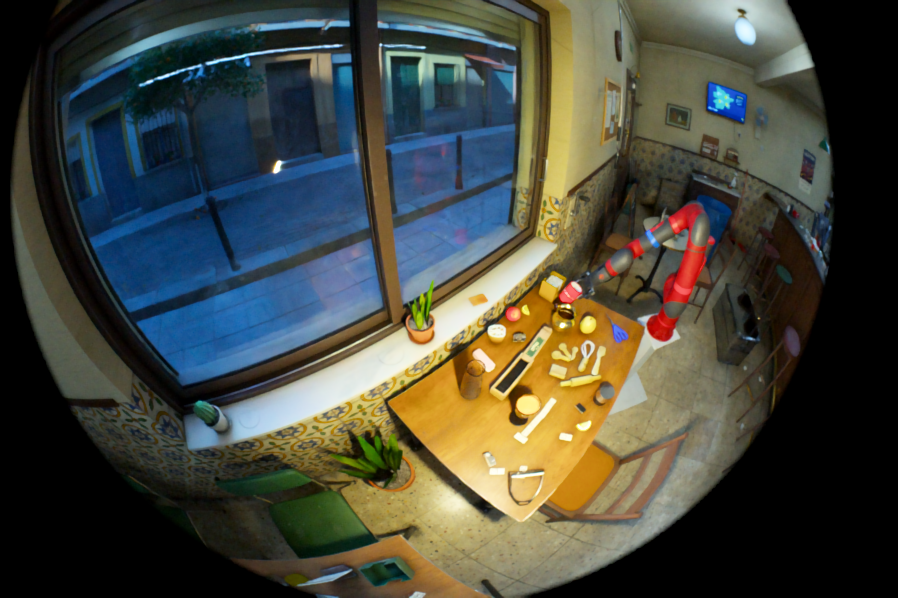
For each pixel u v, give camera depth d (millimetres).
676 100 2597
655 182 3317
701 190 2332
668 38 2067
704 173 2437
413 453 968
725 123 1884
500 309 1178
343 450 777
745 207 1743
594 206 1966
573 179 1335
